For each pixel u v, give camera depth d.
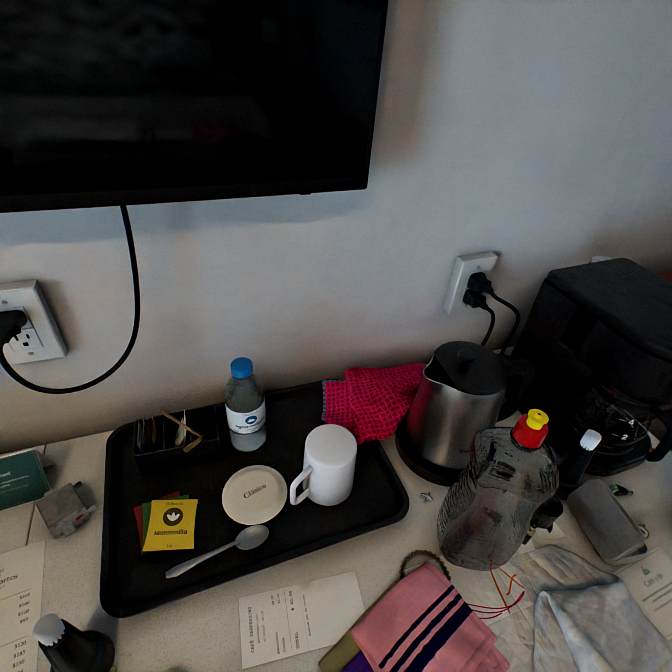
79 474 0.655
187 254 0.594
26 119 0.388
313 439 0.608
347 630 0.520
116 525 0.590
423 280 0.773
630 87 0.668
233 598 0.539
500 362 0.624
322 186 0.518
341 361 0.834
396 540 0.607
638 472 0.723
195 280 0.623
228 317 0.682
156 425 0.683
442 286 0.799
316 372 0.830
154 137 0.428
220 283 0.639
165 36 0.384
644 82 0.671
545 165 0.705
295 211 0.608
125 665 0.483
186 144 0.441
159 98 0.410
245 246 0.616
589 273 0.679
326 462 0.581
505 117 0.627
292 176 0.498
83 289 0.577
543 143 0.677
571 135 0.686
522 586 0.572
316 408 0.776
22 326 0.559
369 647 0.494
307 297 0.710
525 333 0.747
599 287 0.648
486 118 0.618
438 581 0.557
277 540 0.591
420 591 0.543
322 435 0.614
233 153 0.462
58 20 0.356
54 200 0.434
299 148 0.481
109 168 0.432
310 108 0.460
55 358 0.627
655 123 0.728
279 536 0.596
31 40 0.358
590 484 0.629
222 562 0.566
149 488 0.638
